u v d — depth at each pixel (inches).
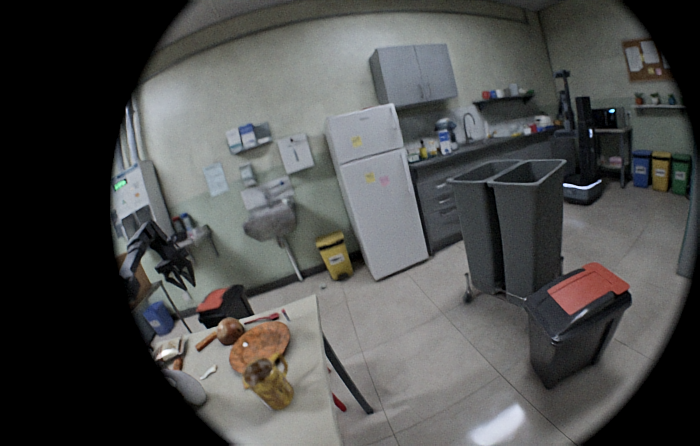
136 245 12.88
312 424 12.88
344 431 32.67
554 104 134.79
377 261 79.28
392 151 74.45
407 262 83.82
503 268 56.01
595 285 29.48
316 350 20.77
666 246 49.69
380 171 74.02
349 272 90.17
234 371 18.07
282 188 85.50
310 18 75.09
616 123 91.56
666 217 61.99
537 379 34.71
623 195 91.25
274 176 83.69
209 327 47.85
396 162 75.47
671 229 54.88
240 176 78.49
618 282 27.79
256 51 71.13
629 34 72.53
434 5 93.31
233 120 73.56
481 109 111.58
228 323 23.04
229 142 71.73
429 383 41.04
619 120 92.71
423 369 44.74
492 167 62.99
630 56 77.93
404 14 89.40
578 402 26.66
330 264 86.37
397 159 75.41
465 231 55.27
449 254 88.74
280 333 23.05
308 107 83.75
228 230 79.65
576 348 28.81
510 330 48.51
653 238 56.14
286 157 79.83
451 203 88.67
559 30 110.76
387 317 63.52
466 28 101.75
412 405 36.85
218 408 13.17
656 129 80.49
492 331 49.91
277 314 27.06
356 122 68.33
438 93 90.23
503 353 43.23
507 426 28.03
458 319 56.68
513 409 30.75
